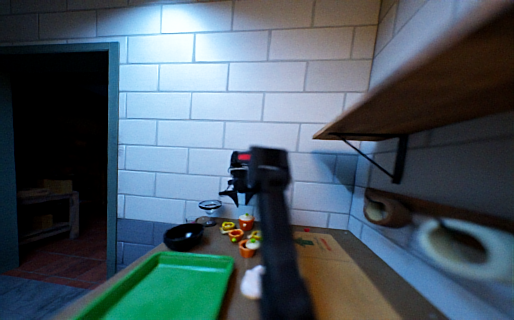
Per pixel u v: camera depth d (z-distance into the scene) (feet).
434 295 1.034
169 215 2.589
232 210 2.450
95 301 0.807
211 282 1.090
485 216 0.786
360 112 0.910
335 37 2.090
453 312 0.923
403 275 1.278
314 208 2.297
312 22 2.116
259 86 2.259
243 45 2.243
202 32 2.302
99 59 2.702
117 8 2.431
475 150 0.901
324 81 2.147
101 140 9.466
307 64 2.164
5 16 2.673
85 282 3.385
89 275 3.587
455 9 1.094
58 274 3.567
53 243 4.792
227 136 2.372
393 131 1.292
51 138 7.308
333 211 2.268
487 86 0.581
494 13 0.321
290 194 2.327
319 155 2.231
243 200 2.418
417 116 0.924
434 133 1.146
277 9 2.154
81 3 2.490
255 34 2.213
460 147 0.976
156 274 1.137
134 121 2.538
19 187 4.457
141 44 2.422
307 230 2.007
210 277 1.137
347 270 1.252
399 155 1.429
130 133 2.561
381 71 1.850
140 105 2.500
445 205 0.990
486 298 0.796
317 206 2.290
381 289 1.123
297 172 2.286
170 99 2.433
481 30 0.360
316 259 1.377
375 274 1.283
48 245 4.673
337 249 1.576
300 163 2.271
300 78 2.186
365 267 1.368
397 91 0.651
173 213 2.578
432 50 0.435
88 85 6.300
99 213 7.510
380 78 1.856
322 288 1.056
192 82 2.372
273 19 2.170
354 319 0.854
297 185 2.302
